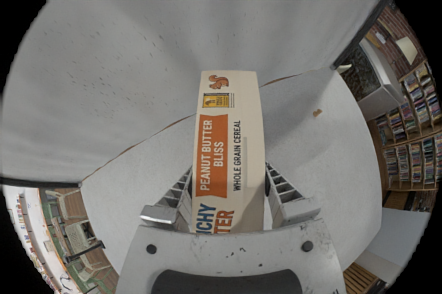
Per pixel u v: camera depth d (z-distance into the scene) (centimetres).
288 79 50.7
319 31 23.7
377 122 106.7
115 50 13.6
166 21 14.1
